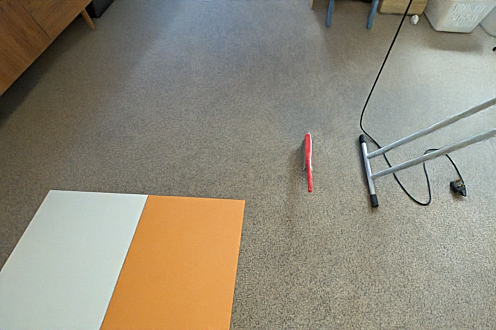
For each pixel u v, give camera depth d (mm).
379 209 911
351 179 977
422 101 1246
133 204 875
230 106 1168
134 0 1676
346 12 1714
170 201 888
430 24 1674
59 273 745
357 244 837
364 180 977
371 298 750
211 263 780
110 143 1021
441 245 848
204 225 845
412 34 1593
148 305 710
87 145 1010
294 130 1103
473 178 1005
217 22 1569
